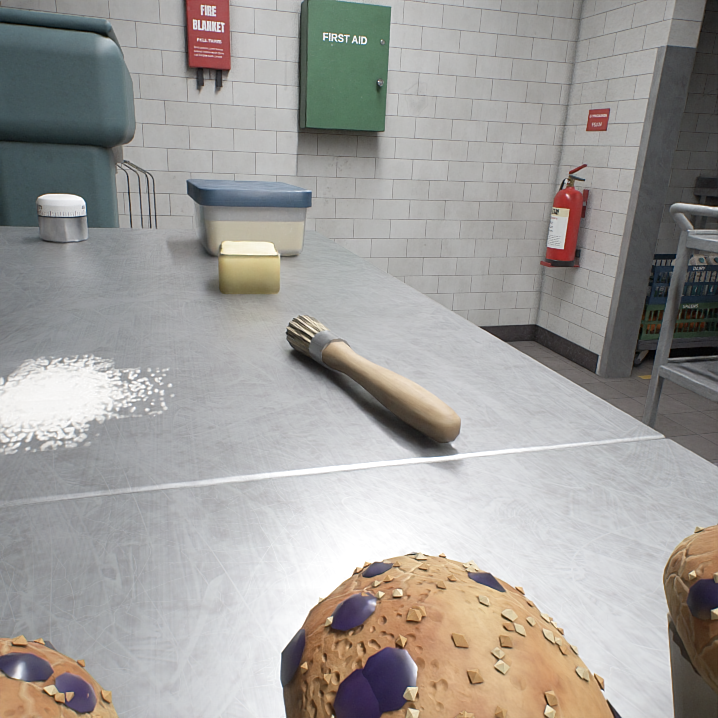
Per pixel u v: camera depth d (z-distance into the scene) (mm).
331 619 123
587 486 297
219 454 311
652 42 2794
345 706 108
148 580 221
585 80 3231
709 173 3765
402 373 435
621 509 279
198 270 747
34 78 1063
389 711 106
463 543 249
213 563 231
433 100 3171
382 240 3325
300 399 382
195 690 178
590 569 238
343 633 119
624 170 2988
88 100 1094
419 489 287
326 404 377
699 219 3775
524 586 226
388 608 120
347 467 305
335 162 3130
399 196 3276
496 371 448
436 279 3483
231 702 175
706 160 3731
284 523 257
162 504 266
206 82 2859
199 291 644
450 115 3219
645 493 294
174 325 522
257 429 340
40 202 873
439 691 107
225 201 804
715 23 3473
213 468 297
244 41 2851
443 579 130
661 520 272
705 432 2609
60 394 372
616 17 3001
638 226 2962
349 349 416
